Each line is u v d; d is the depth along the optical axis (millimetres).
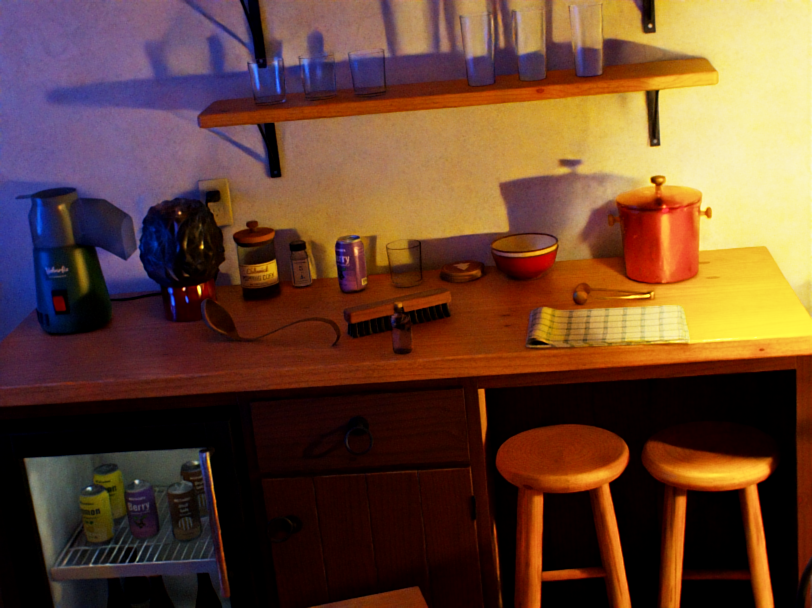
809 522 2780
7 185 3266
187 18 3109
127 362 2842
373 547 2851
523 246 3183
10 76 3182
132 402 2805
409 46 3093
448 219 3214
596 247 3209
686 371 2697
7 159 3246
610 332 2710
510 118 3128
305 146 3183
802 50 3033
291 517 2837
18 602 2976
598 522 2906
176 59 3141
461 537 2826
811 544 2795
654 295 2887
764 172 3125
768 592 2854
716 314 2766
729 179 3136
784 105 3074
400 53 3099
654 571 3442
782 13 3011
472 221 3211
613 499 3387
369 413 2753
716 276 2995
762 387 3274
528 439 3009
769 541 3339
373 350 2764
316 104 2964
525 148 3147
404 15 3072
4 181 3264
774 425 3135
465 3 3054
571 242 3210
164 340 2953
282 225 3248
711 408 3293
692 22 3031
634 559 3435
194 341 2927
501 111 3124
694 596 3456
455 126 3143
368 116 3150
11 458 2827
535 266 3062
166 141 3204
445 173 3179
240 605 2898
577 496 3392
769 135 3097
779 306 2774
